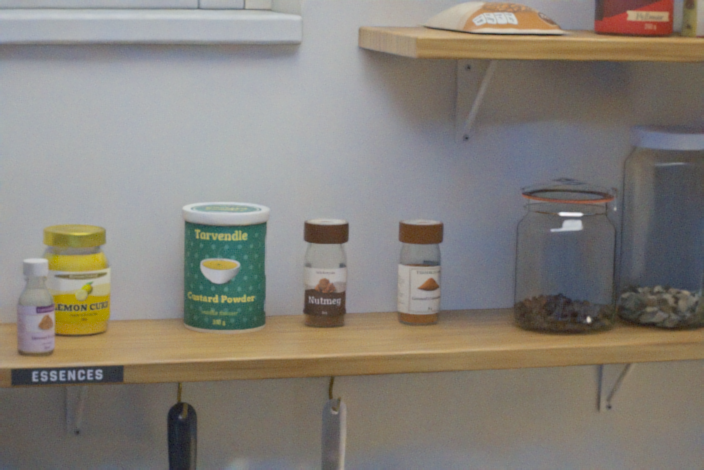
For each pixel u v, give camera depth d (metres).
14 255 1.882
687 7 1.903
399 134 1.972
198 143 1.916
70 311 1.819
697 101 2.058
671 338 1.879
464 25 1.824
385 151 1.970
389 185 1.977
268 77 1.925
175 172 1.914
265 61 1.922
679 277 2.084
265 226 1.873
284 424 1.985
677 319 1.919
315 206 1.959
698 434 2.120
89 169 1.890
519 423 2.057
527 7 1.852
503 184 2.011
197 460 1.965
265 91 1.927
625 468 2.101
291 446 1.991
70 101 1.875
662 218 2.067
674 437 2.112
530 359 1.831
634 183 2.052
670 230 2.072
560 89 2.012
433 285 1.916
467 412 2.039
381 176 1.973
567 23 2.003
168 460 1.791
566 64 2.010
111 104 1.886
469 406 2.038
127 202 1.905
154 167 1.908
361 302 1.988
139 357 1.743
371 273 1.986
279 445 1.987
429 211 1.993
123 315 1.922
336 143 1.955
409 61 1.963
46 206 1.884
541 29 1.826
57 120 1.874
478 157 1.999
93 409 1.928
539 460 2.071
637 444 2.101
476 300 2.022
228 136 1.923
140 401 1.940
